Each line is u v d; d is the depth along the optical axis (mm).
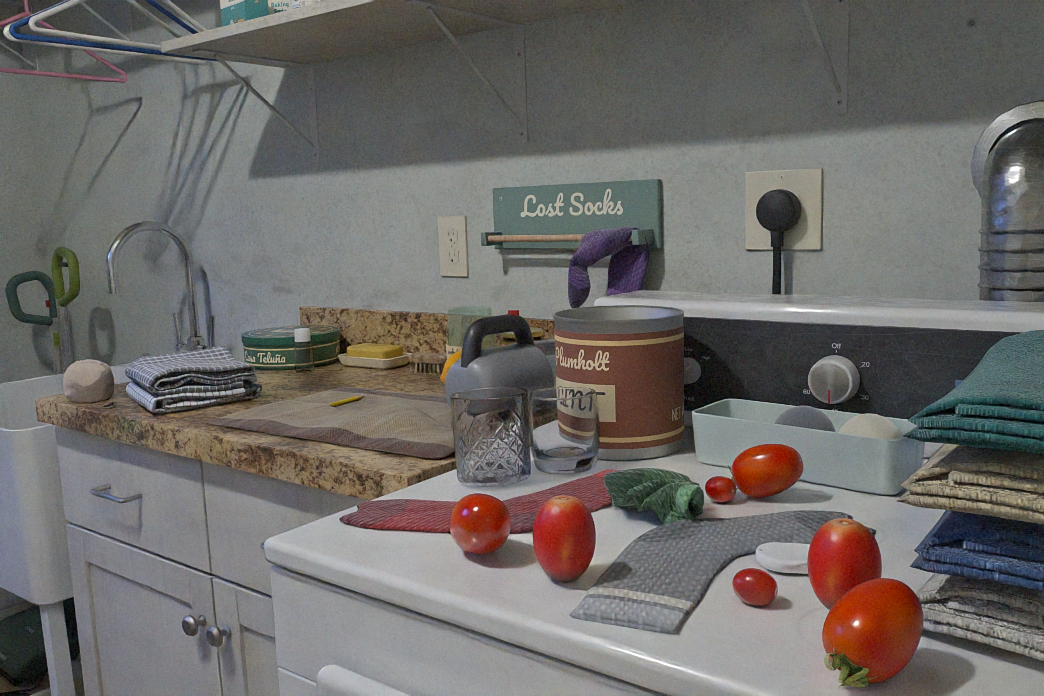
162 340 2400
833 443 916
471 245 1702
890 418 967
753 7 1314
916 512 848
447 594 704
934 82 1182
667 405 1058
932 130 1192
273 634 1270
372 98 1806
